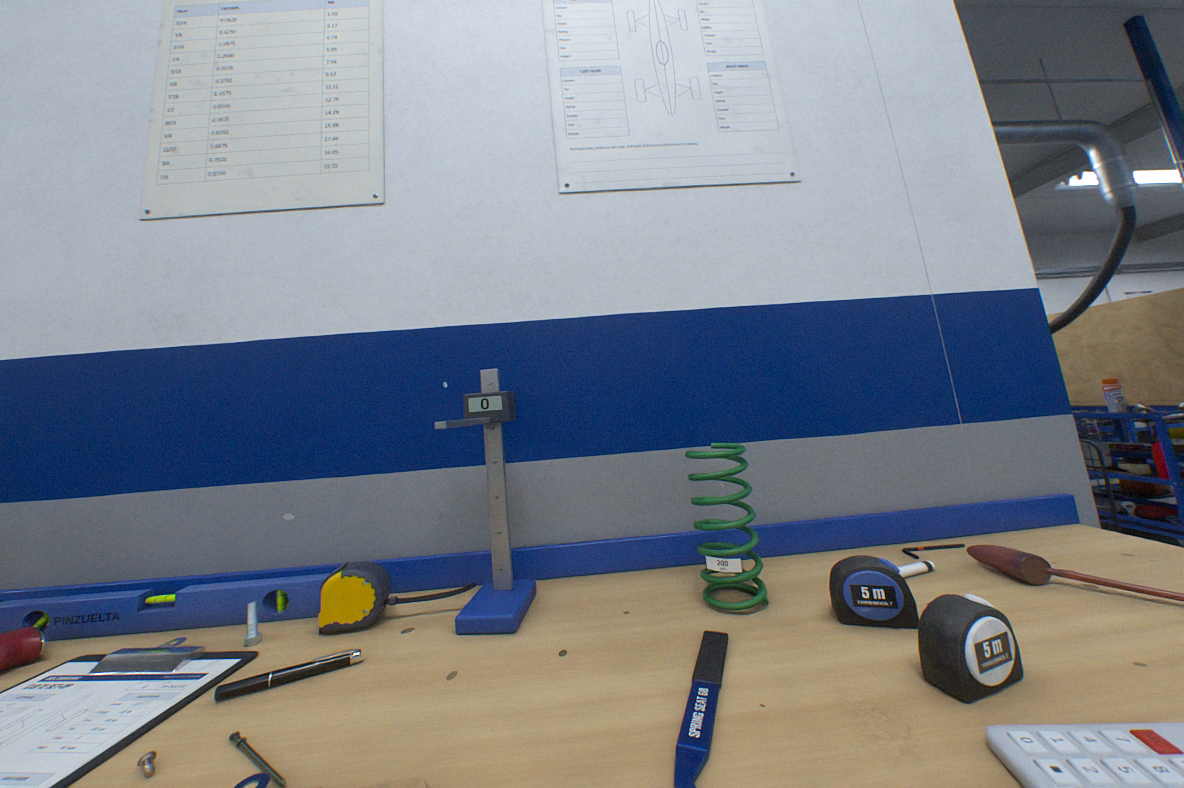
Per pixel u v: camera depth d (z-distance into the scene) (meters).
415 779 0.268
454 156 0.698
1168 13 2.316
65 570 0.579
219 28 0.718
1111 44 2.540
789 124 0.731
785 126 0.726
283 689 0.377
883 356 0.671
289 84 0.705
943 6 0.785
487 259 0.672
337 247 0.666
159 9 0.724
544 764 0.276
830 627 0.411
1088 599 0.417
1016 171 4.121
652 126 0.717
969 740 0.266
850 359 0.668
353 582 0.481
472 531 0.608
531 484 0.621
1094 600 0.414
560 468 0.626
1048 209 5.143
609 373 0.651
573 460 0.628
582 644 0.418
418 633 0.463
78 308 0.636
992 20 2.325
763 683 0.339
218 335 0.638
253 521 0.599
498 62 0.729
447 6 0.744
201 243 0.660
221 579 0.572
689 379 0.654
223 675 0.400
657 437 0.638
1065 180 3.685
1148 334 2.525
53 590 0.562
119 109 0.691
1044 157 3.881
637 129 0.715
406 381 0.637
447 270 0.667
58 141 0.678
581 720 0.314
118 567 0.582
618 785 0.256
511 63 0.730
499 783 0.264
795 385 0.658
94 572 0.580
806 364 0.664
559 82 0.724
